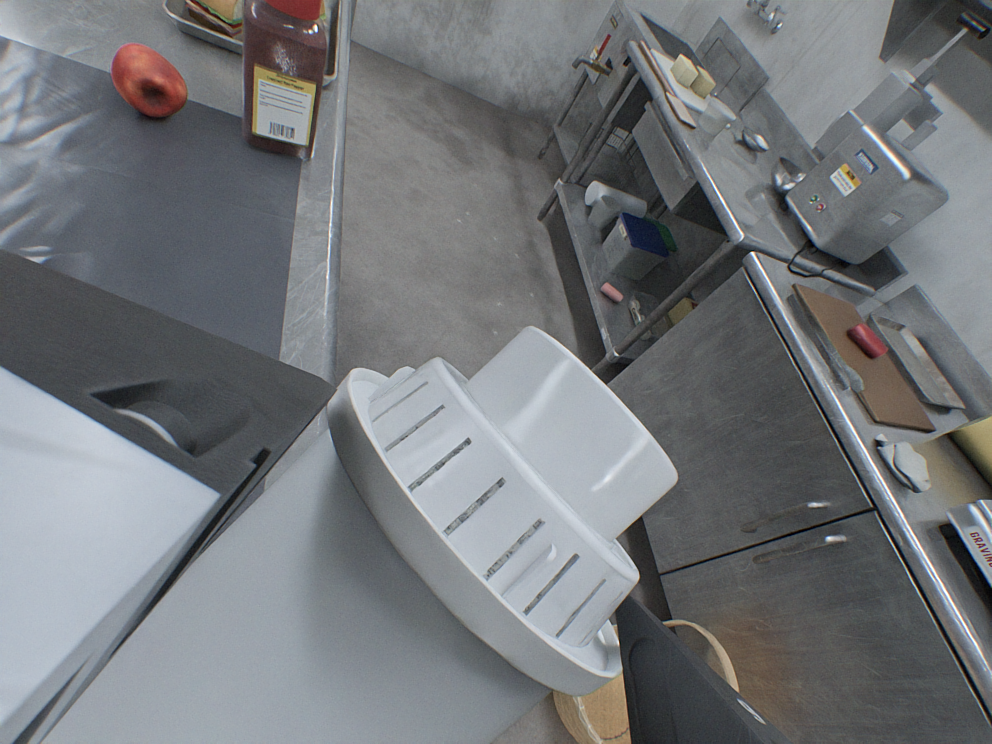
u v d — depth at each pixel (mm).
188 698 85
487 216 2381
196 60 675
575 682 84
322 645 81
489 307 2038
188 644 89
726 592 1295
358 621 80
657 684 94
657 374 1616
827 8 1967
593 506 96
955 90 1549
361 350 1624
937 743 874
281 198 614
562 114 2737
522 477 84
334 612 81
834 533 1068
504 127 2965
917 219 1452
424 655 80
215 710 83
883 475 990
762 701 1175
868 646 987
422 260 1996
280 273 553
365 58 2622
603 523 100
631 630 107
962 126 1522
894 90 1418
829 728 1036
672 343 1569
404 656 80
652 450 96
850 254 1551
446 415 90
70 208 477
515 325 2056
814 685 1072
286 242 581
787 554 1105
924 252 1579
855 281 1623
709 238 2399
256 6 533
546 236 2539
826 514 1087
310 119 619
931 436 1218
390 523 76
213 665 85
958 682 857
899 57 1707
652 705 92
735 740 76
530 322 2112
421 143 2445
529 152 2947
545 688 94
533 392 97
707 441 1403
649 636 102
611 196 2344
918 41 1658
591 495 95
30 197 464
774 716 1145
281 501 96
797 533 1195
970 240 1475
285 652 82
